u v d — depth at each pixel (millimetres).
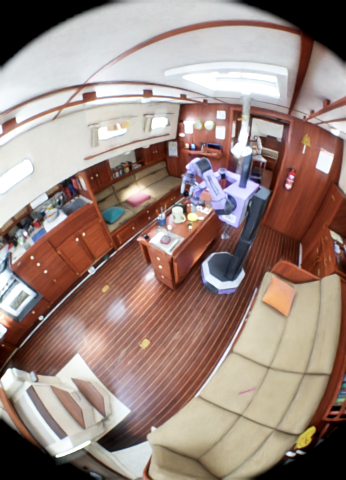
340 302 605
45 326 1284
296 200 1769
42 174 995
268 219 2315
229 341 1247
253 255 1995
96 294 1682
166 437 397
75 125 974
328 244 1070
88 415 513
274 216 2201
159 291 1710
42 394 398
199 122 1922
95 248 1824
